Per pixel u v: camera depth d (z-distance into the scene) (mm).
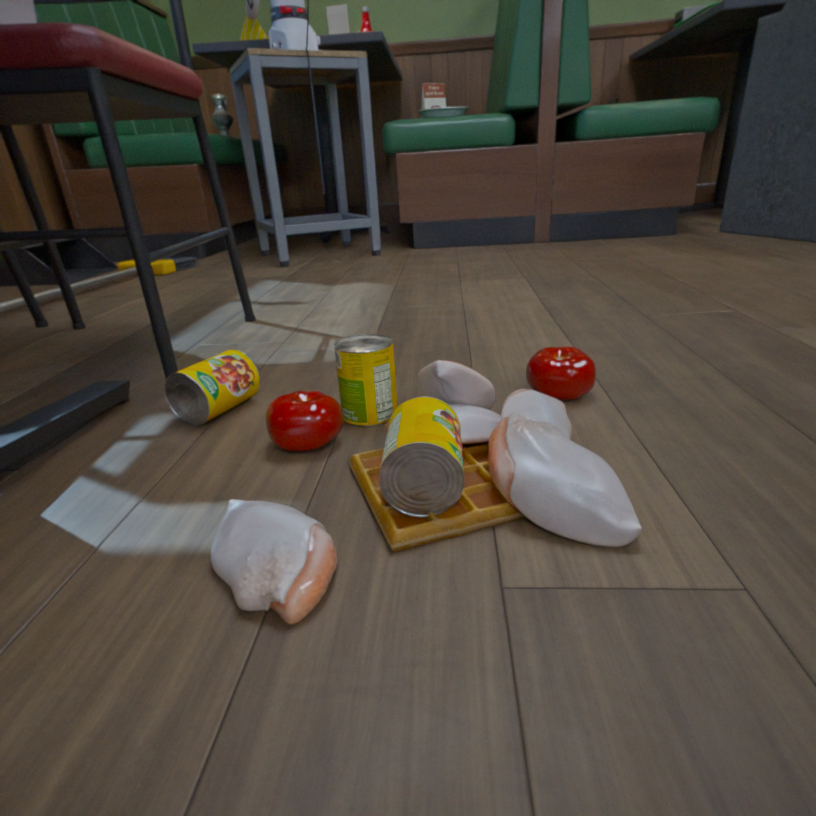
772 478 547
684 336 971
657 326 1035
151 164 2107
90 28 686
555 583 428
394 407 718
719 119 2938
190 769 312
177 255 2231
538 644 376
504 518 495
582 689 343
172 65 888
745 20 2080
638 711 328
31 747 331
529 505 477
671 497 525
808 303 1118
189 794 300
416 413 519
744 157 1950
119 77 759
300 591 403
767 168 1870
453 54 2881
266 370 928
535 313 1171
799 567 432
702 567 436
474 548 471
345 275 1714
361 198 3192
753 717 323
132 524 533
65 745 330
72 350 1097
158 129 2597
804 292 1200
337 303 1362
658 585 421
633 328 1032
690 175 2007
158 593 443
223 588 443
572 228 2102
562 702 336
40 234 757
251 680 362
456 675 356
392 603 417
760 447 603
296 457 639
